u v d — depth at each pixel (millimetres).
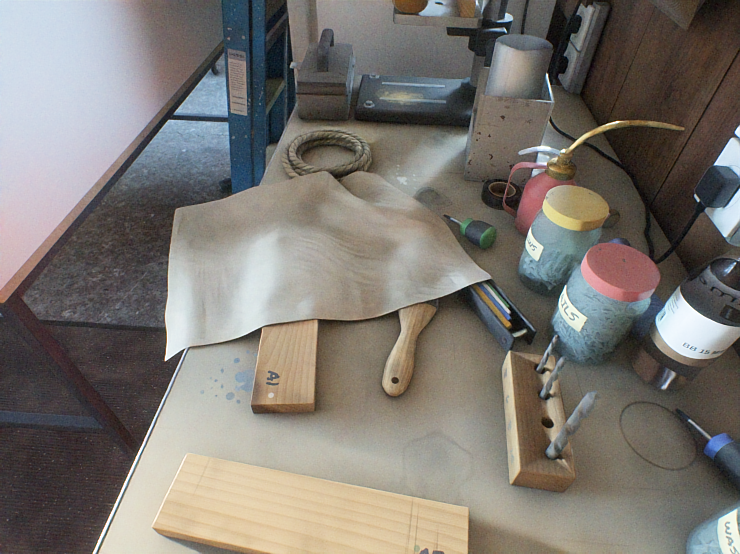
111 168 1094
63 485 1278
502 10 826
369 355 515
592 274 442
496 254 643
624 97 848
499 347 527
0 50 762
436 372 501
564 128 925
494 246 656
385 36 1157
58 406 1449
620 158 847
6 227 794
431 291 561
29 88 827
